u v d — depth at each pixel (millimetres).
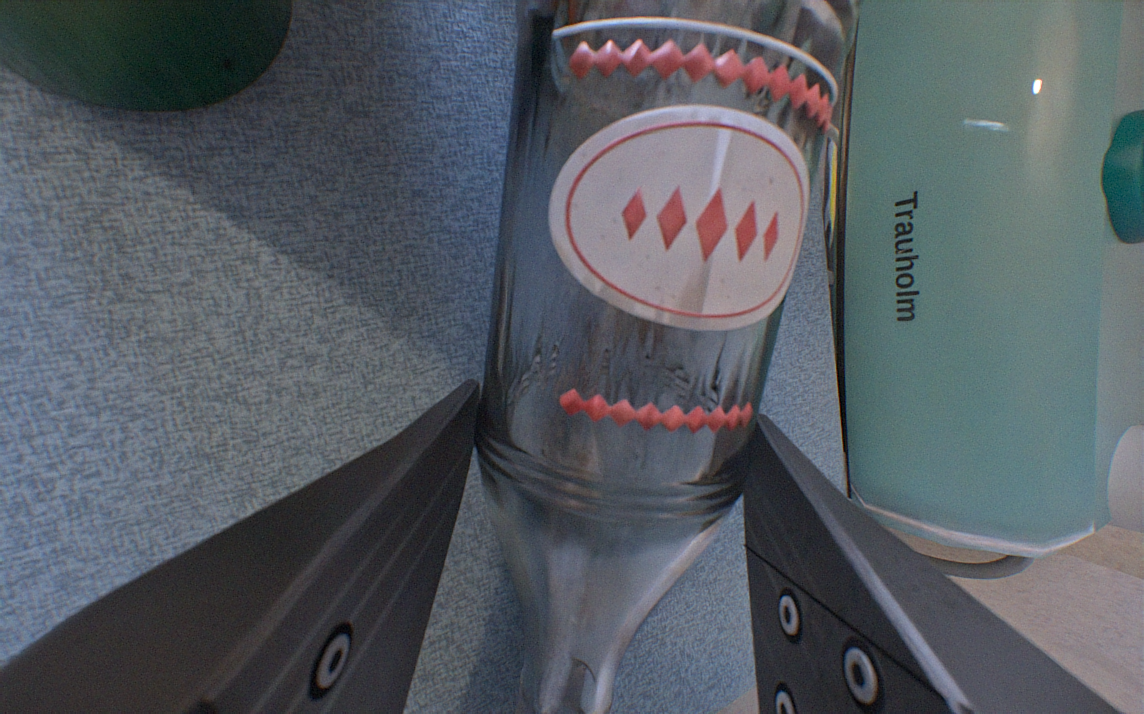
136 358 92
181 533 96
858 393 192
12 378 84
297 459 105
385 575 68
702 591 158
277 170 100
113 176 89
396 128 109
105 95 79
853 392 195
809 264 170
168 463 95
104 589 92
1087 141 141
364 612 63
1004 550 163
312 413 105
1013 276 151
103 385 90
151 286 92
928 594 56
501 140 120
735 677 167
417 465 74
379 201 108
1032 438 153
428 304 114
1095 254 143
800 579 73
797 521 75
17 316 84
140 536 94
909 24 170
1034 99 146
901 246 173
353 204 106
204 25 71
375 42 106
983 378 159
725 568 162
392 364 112
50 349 86
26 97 83
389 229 110
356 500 63
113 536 92
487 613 126
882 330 181
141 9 62
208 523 98
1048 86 144
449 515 93
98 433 90
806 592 70
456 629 123
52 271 86
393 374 112
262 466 102
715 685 163
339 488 65
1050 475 153
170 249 93
